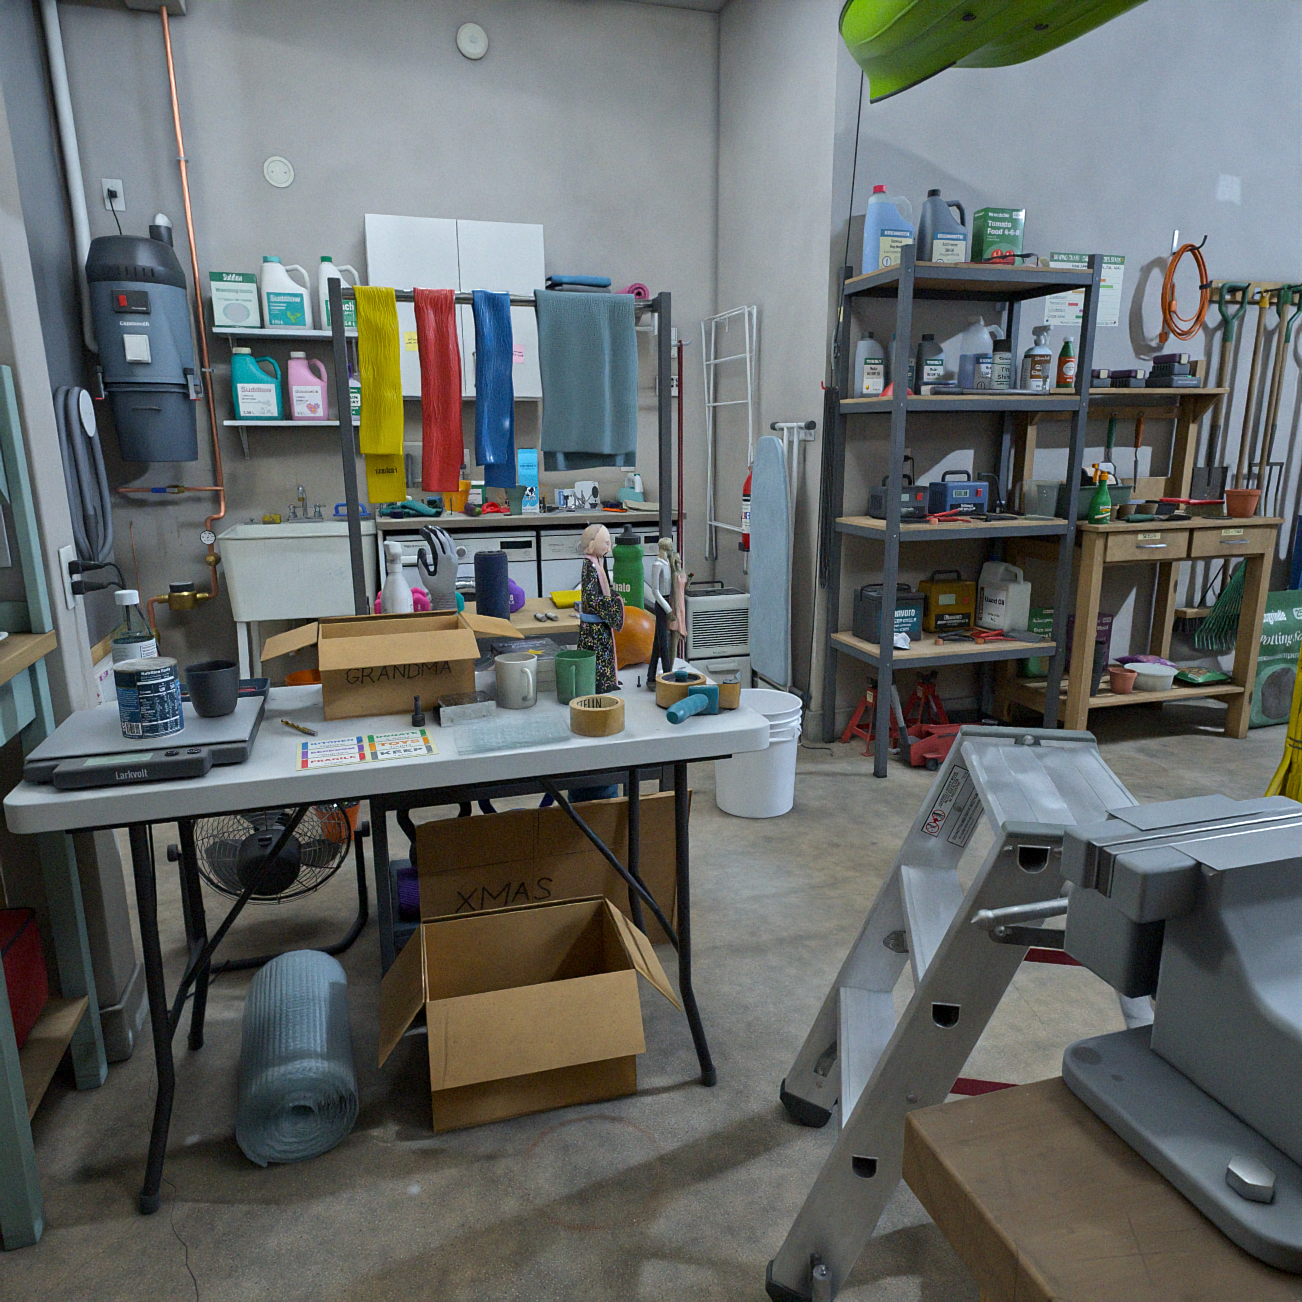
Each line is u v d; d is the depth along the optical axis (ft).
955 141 11.394
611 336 6.742
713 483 15.487
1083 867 1.514
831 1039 5.450
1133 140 12.099
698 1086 5.946
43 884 5.897
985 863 3.781
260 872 5.537
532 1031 5.420
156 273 11.595
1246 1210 1.240
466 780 4.870
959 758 4.943
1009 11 7.424
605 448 6.863
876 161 11.157
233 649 13.842
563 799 6.012
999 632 11.507
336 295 5.982
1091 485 12.074
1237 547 11.810
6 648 5.050
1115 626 13.723
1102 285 12.421
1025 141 11.663
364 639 5.396
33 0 11.589
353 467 6.231
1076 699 11.686
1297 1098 1.298
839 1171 4.156
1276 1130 1.333
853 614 11.938
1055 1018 6.623
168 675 4.767
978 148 11.501
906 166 11.279
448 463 6.595
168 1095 5.023
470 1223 4.941
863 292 11.320
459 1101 5.576
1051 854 3.664
